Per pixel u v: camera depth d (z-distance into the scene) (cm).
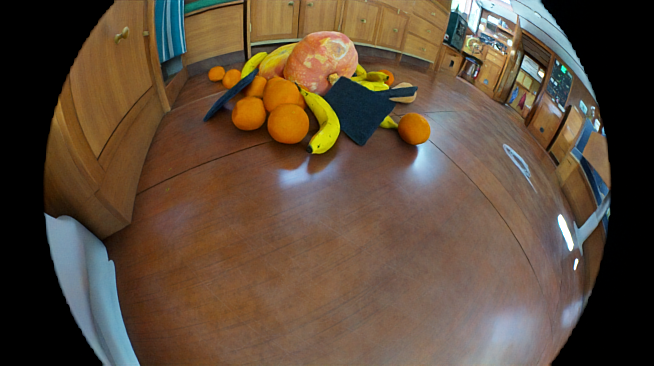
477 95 126.1
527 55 129.7
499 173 33.0
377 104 28.1
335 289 15.6
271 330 12.3
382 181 25.2
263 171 24.1
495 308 12.8
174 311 10.7
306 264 16.9
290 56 29.2
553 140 111.3
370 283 16.2
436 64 144.6
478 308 13.4
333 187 23.6
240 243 17.3
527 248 18.7
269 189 22.3
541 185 37.5
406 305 14.7
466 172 30.0
